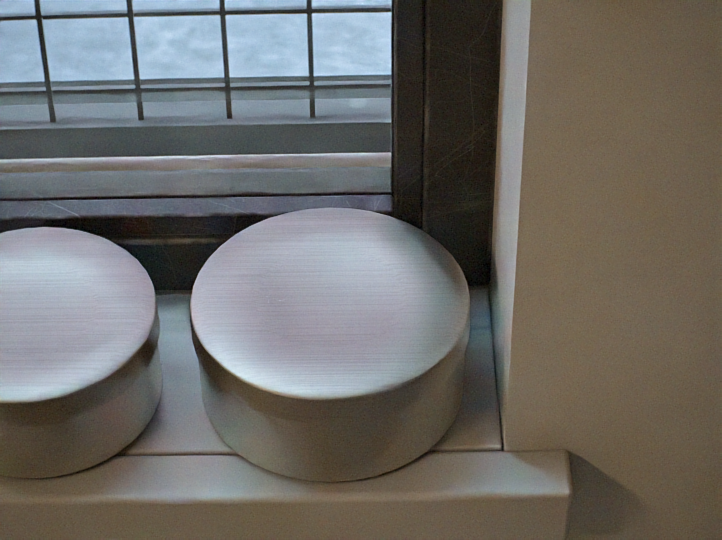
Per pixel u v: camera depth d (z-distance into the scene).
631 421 1.016
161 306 1.113
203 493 1.007
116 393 0.994
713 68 0.860
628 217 0.920
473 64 1.013
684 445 1.030
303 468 1.002
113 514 1.012
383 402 0.971
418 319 1.002
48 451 0.998
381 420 0.983
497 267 1.062
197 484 1.012
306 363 0.979
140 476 1.016
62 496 1.007
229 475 1.016
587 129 0.883
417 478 1.013
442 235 1.093
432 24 0.995
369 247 1.043
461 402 1.053
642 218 0.920
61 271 1.040
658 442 1.028
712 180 0.904
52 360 0.988
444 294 1.015
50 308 1.019
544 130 0.883
